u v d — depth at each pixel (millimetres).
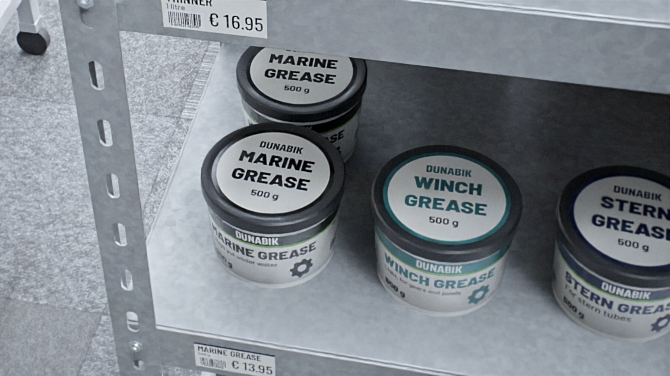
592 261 834
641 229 857
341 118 988
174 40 2514
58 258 2038
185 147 1057
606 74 655
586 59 652
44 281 1999
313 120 972
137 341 913
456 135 1059
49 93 2387
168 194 1011
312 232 892
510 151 1041
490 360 867
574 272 862
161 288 930
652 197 881
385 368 869
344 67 1012
